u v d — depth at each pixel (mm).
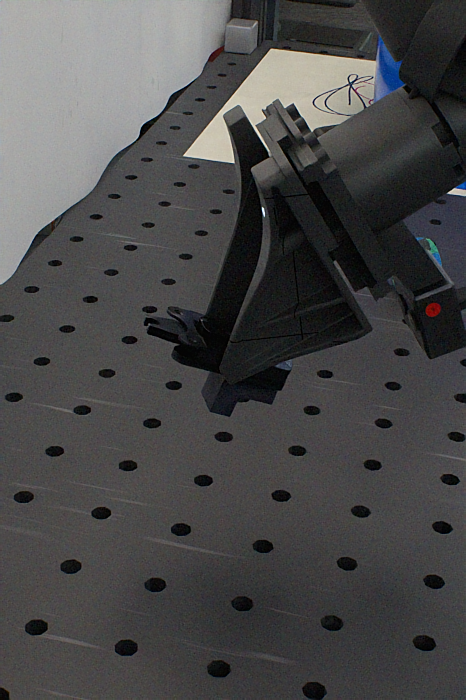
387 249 593
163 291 960
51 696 584
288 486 742
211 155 1226
